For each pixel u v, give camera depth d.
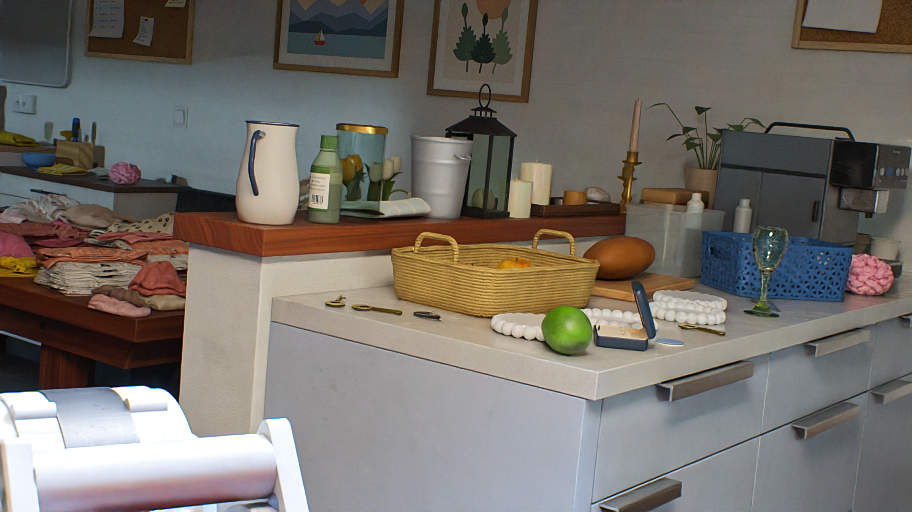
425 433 1.812
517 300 2.000
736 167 3.056
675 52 3.721
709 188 3.365
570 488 1.664
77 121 5.325
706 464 2.007
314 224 2.074
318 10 4.577
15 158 5.314
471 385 1.757
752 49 3.573
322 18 4.567
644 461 1.818
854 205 2.973
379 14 4.401
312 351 1.943
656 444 1.843
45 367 2.858
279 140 1.990
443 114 4.262
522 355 1.702
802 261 2.529
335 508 1.928
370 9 4.425
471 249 2.257
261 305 1.979
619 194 3.859
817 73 3.460
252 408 1.997
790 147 2.970
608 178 3.880
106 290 2.618
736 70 3.605
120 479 0.308
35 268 2.942
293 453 0.336
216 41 4.934
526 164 2.682
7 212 3.804
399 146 4.387
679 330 2.025
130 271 2.837
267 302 1.989
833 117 3.438
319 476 1.946
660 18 3.746
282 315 1.979
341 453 1.915
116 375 4.337
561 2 3.955
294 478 0.332
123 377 4.314
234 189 4.909
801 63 3.487
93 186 4.795
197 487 0.319
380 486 1.869
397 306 2.009
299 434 1.968
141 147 5.243
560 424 1.669
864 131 3.388
